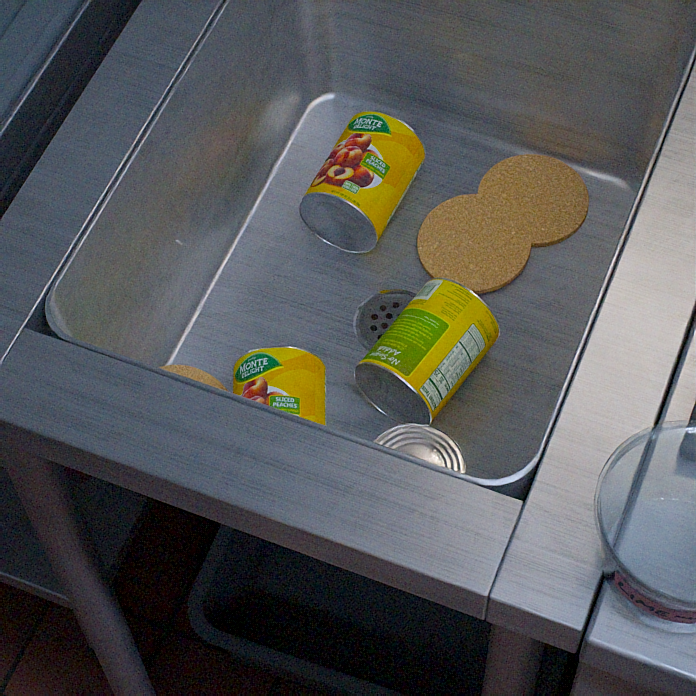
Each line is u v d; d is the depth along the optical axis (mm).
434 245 1359
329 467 992
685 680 916
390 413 1273
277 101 1383
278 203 1399
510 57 1337
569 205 1381
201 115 1227
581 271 1351
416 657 1860
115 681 1554
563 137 1391
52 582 1712
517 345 1313
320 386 1234
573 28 1281
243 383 1226
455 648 1864
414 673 1849
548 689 1705
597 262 1356
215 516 1009
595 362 1028
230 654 1845
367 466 992
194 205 1270
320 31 1396
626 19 1251
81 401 1023
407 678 1846
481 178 1408
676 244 1076
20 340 1049
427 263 1351
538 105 1371
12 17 1362
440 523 969
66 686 1857
